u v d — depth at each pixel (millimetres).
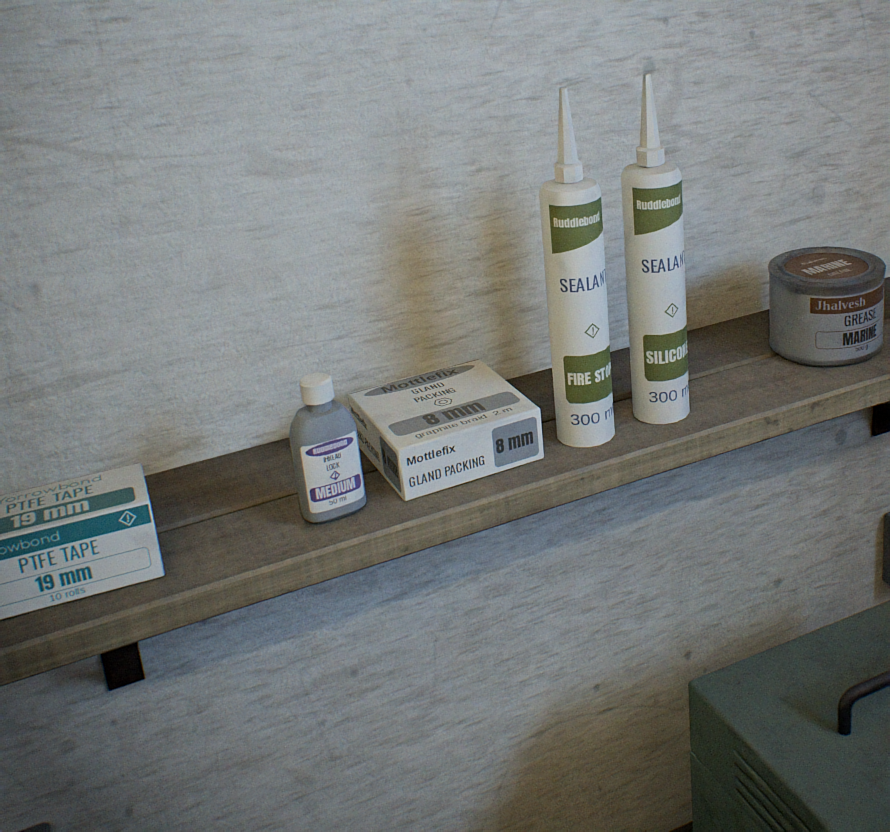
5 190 921
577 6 1094
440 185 1082
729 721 1109
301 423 908
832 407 1101
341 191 1042
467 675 1246
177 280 999
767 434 1075
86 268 964
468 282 1121
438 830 1285
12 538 832
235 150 991
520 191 1120
